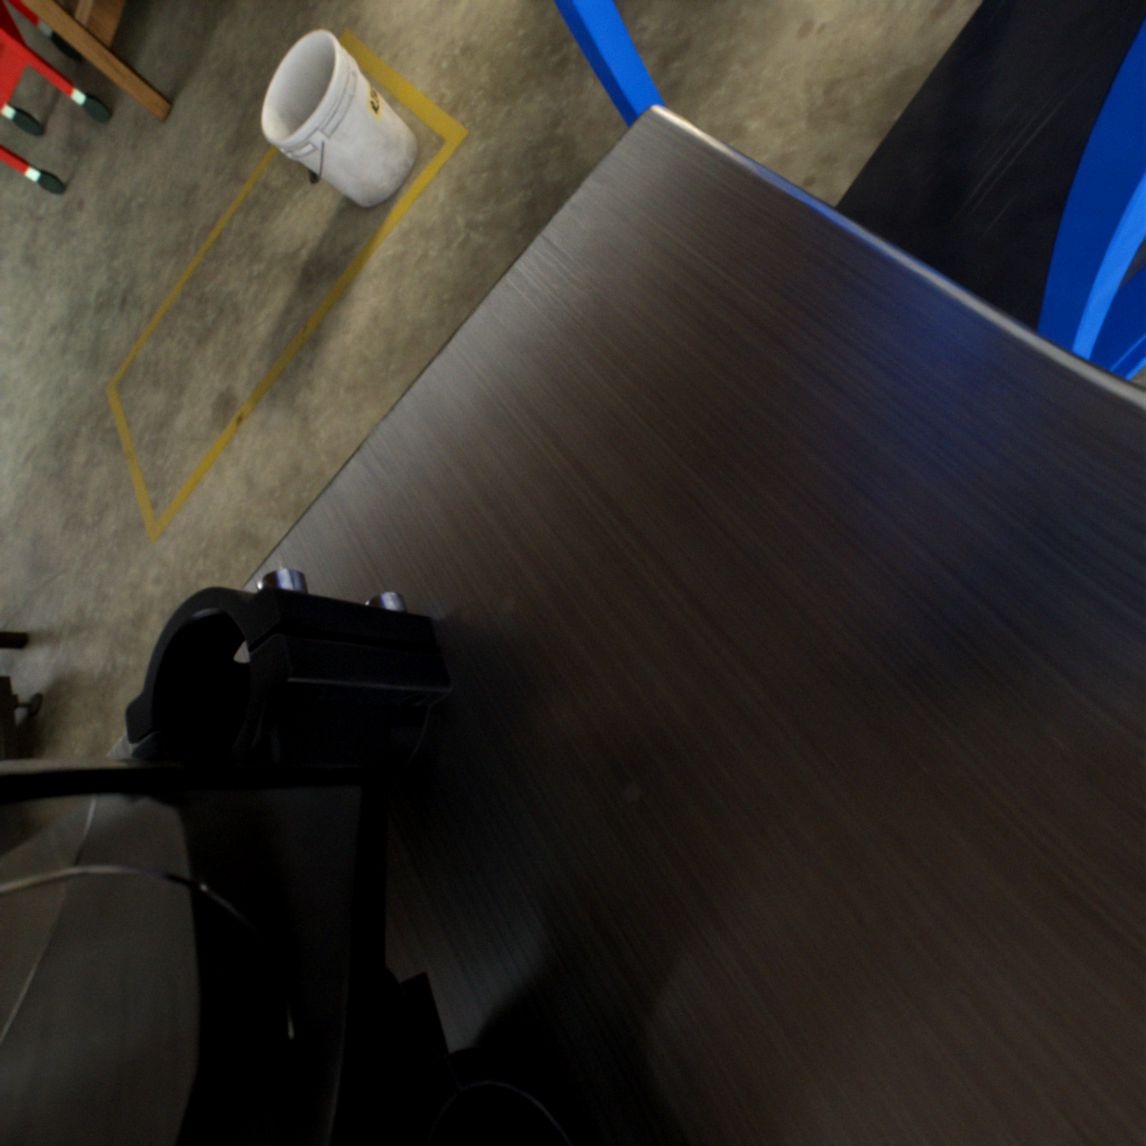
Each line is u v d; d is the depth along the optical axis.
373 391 1.536
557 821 0.123
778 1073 0.097
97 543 2.086
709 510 0.121
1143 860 0.083
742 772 0.109
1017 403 0.099
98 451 2.224
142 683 1.780
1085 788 0.086
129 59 2.711
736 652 0.113
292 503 1.602
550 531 0.138
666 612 0.121
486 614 0.142
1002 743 0.091
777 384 0.120
